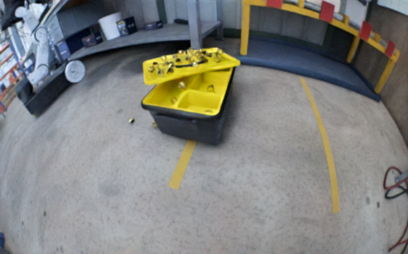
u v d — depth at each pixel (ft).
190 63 1.477
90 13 3.151
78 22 2.867
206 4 3.478
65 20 2.340
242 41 2.352
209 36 4.261
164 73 1.359
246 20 2.026
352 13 1.189
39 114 2.120
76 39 4.238
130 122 1.602
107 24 3.286
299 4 1.443
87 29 4.600
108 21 3.224
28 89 1.690
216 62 1.457
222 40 3.873
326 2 1.149
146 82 1.202
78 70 2.900
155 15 4.085
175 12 3.862
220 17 3.401
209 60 1.544
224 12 3.549
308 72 2.170
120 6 3.892
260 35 3.719
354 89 1.879
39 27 1.416
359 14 1.090
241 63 2.564
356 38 2.120
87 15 3.075
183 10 3.785
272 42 3.696
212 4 3.437
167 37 2.376
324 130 1.361
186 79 1.689
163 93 1.396
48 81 2.286
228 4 3.316
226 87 1.193
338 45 2.817
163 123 1.157
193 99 1.273
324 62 2.838
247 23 2.062
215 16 3.687
